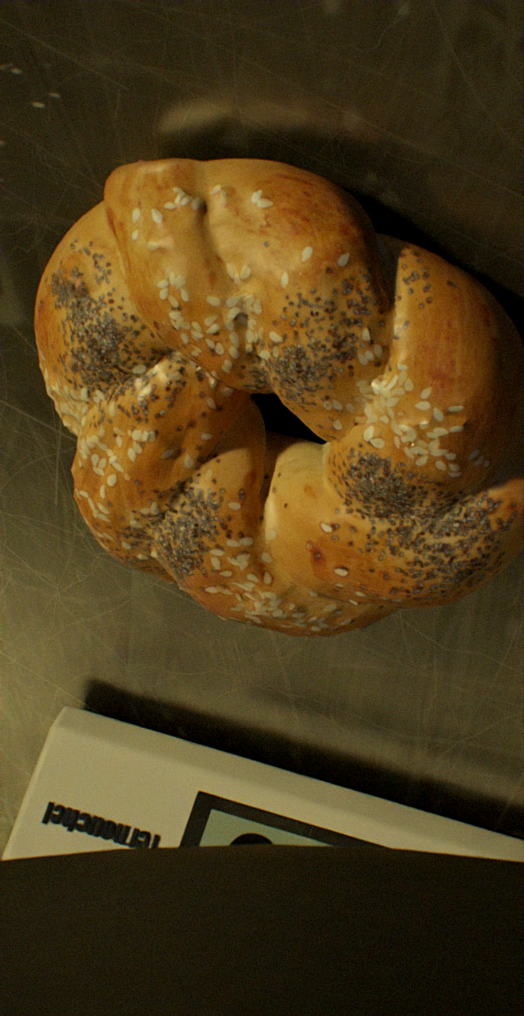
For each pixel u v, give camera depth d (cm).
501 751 42.1
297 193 35.1
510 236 36.0
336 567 37.3
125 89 36.9
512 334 35.8
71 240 37.0
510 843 42.4
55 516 42.5
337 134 36.0
